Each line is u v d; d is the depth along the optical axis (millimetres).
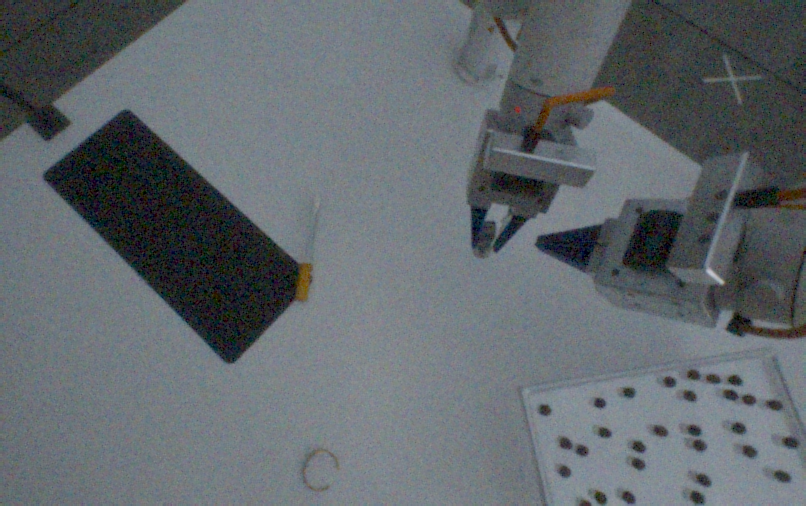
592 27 311
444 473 656
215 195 777
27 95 1709
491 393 690
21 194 776
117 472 650
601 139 824
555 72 336
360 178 794
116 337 707
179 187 781
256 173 794
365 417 677
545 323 723
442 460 661
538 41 332
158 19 1824
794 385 700
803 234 271
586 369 702
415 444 667
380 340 711
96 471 650
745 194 261
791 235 274
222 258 744
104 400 679
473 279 743
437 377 696
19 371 690
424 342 711
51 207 770
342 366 699
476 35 759
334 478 652
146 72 853
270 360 700
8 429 665
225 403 680
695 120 1717
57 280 732
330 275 741
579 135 826
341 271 744
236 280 734
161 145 805
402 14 902
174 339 707
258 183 788
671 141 1689
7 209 767
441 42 883
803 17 1866
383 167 801
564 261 421
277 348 705
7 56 1759
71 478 647
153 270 736
